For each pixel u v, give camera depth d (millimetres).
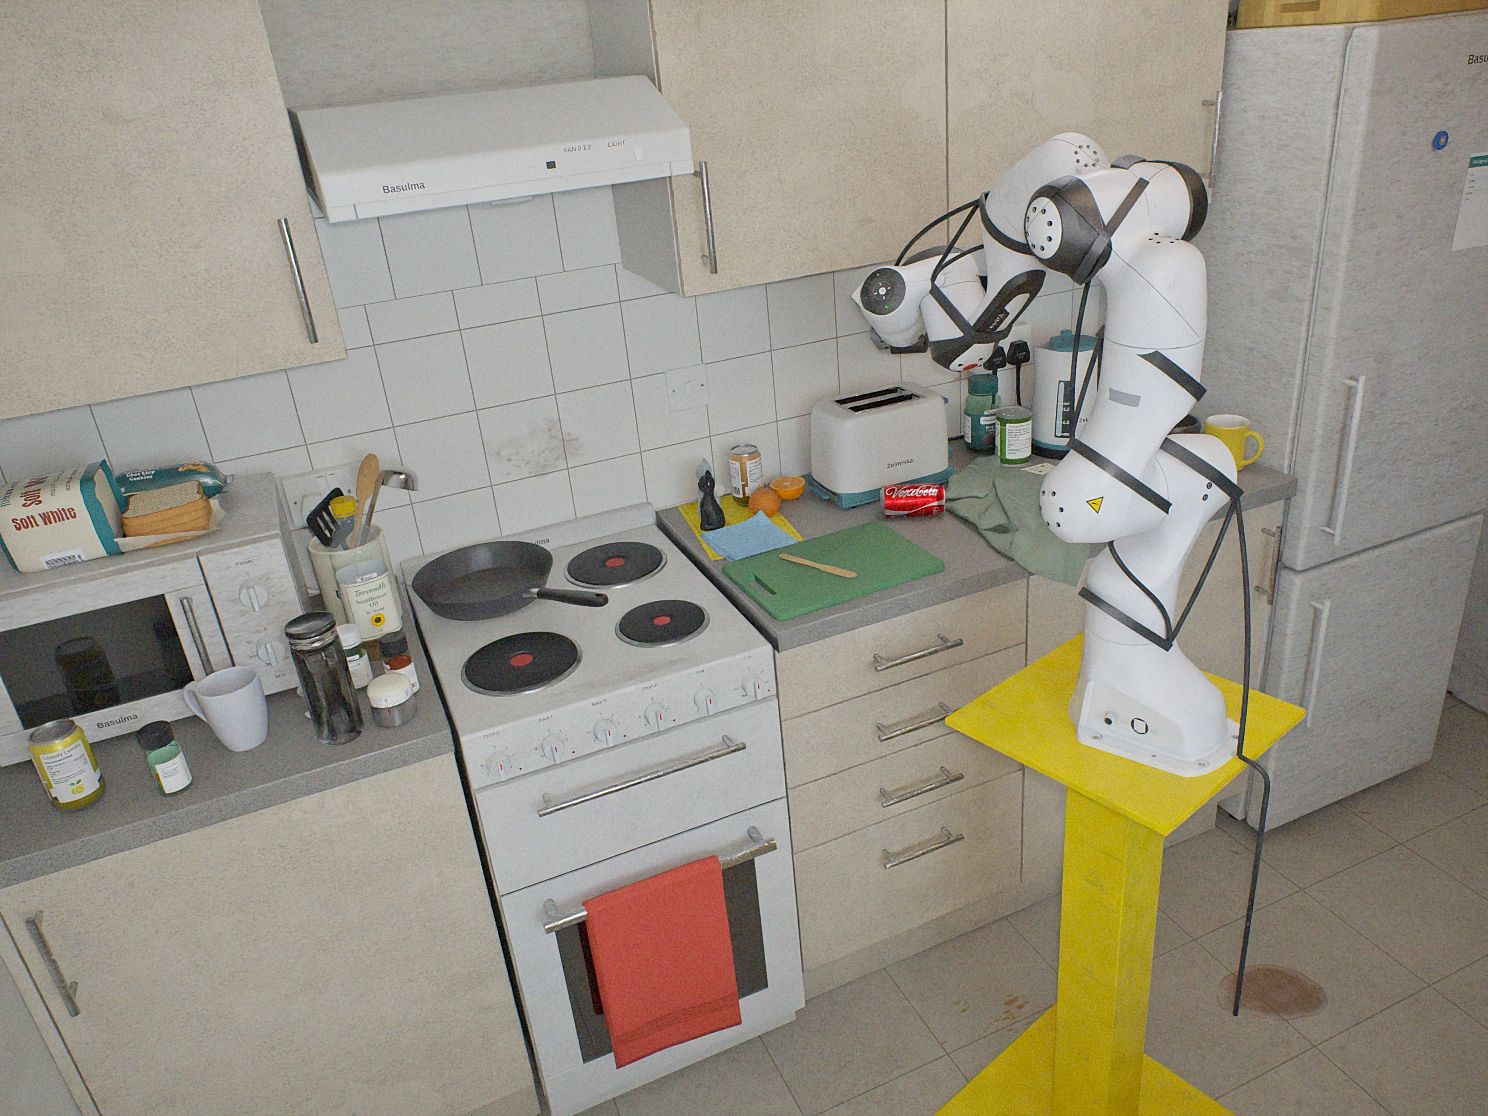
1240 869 2446
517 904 1722
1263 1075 1979
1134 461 1271
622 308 2063
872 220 1850
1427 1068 1964
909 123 1813
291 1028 1673
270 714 1654
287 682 1682
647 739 1712
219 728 1538
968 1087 1994
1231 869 2448
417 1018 1761
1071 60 1893
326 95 1747
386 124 1470
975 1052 2075
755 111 1702
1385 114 1847
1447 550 2370
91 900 1473
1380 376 2080
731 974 1863
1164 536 1350
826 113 1750
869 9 1717
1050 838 2239
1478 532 2393
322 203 1437
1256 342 2150
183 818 1461
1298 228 1999
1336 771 2507
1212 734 1386
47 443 1761
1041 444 2326
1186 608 1386
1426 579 2378
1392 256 1977
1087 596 1398
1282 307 2074
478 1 1786
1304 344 2058
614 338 2078
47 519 1528
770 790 1848
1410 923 2266
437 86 1807
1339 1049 2014
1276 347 2109
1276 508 2153
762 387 2242
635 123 1530
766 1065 2089
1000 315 1509
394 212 1420
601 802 1717
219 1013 1613
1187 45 1977
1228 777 1360
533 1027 1827
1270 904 2346
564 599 1815
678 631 1798
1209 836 2550
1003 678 2018
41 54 1325
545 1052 1857
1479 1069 1953
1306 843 2502
